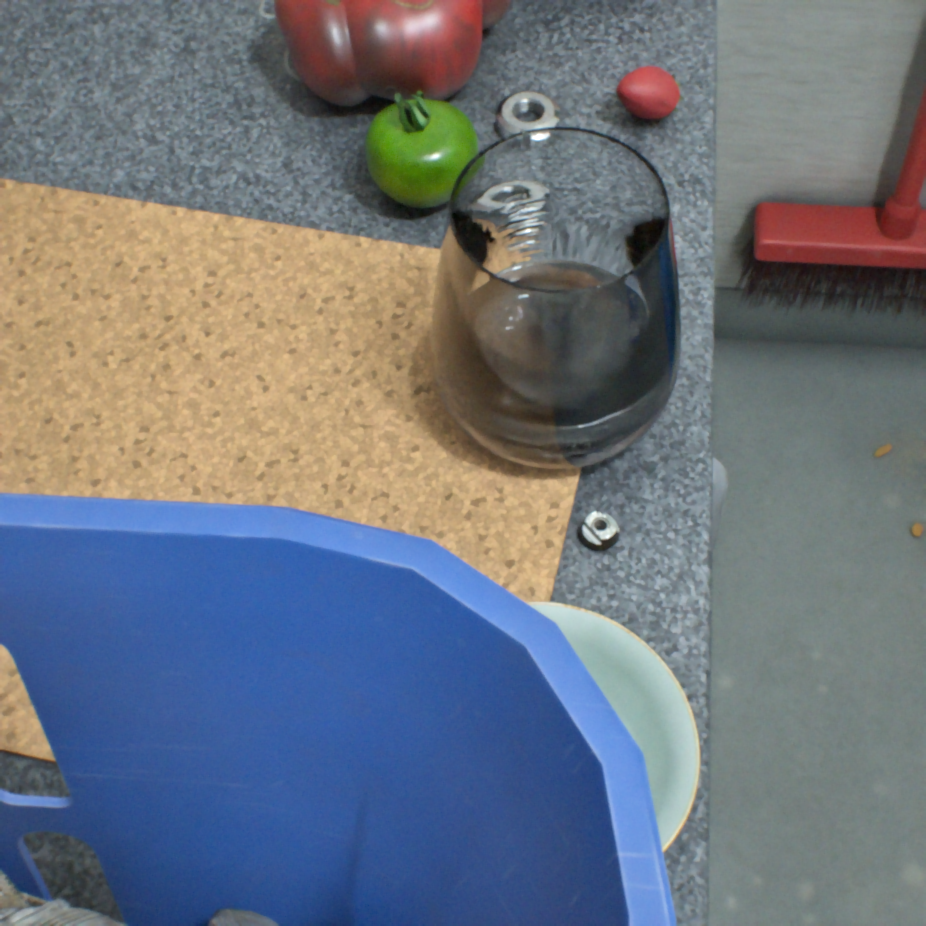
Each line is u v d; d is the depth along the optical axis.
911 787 1.425
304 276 0.610
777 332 1.696
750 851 1.398
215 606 0.314
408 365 0.585
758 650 1.506
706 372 0.584
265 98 0.671
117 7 0.706
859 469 1.614
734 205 1.540
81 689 0.341
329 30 0.624
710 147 0.647
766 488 1.605
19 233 0.628
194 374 0.586
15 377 0.588
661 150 0.646
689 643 0.523
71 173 0.650
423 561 0.292
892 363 1.686
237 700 0.340
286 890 0.404
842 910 1.366
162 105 0.670
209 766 0.362
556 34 0.686
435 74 0.637
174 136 0.660
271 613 0.314
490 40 0.686
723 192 1.526
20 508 0.301
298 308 0.602
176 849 0.395
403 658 0.311
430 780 0.333
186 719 0.347
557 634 0.283
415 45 0.628
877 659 1.496
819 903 1.370
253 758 0.358
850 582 1.543
